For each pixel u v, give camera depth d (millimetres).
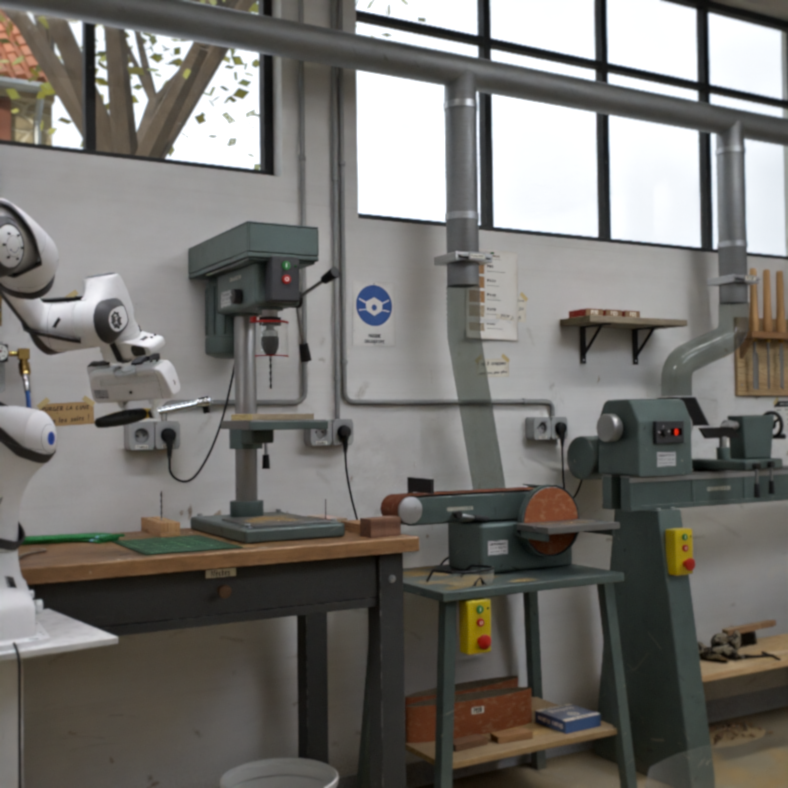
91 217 2739
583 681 3521
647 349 3708
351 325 3116
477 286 3346
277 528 2419
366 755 3000
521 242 3442
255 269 2516
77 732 2684
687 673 3144
